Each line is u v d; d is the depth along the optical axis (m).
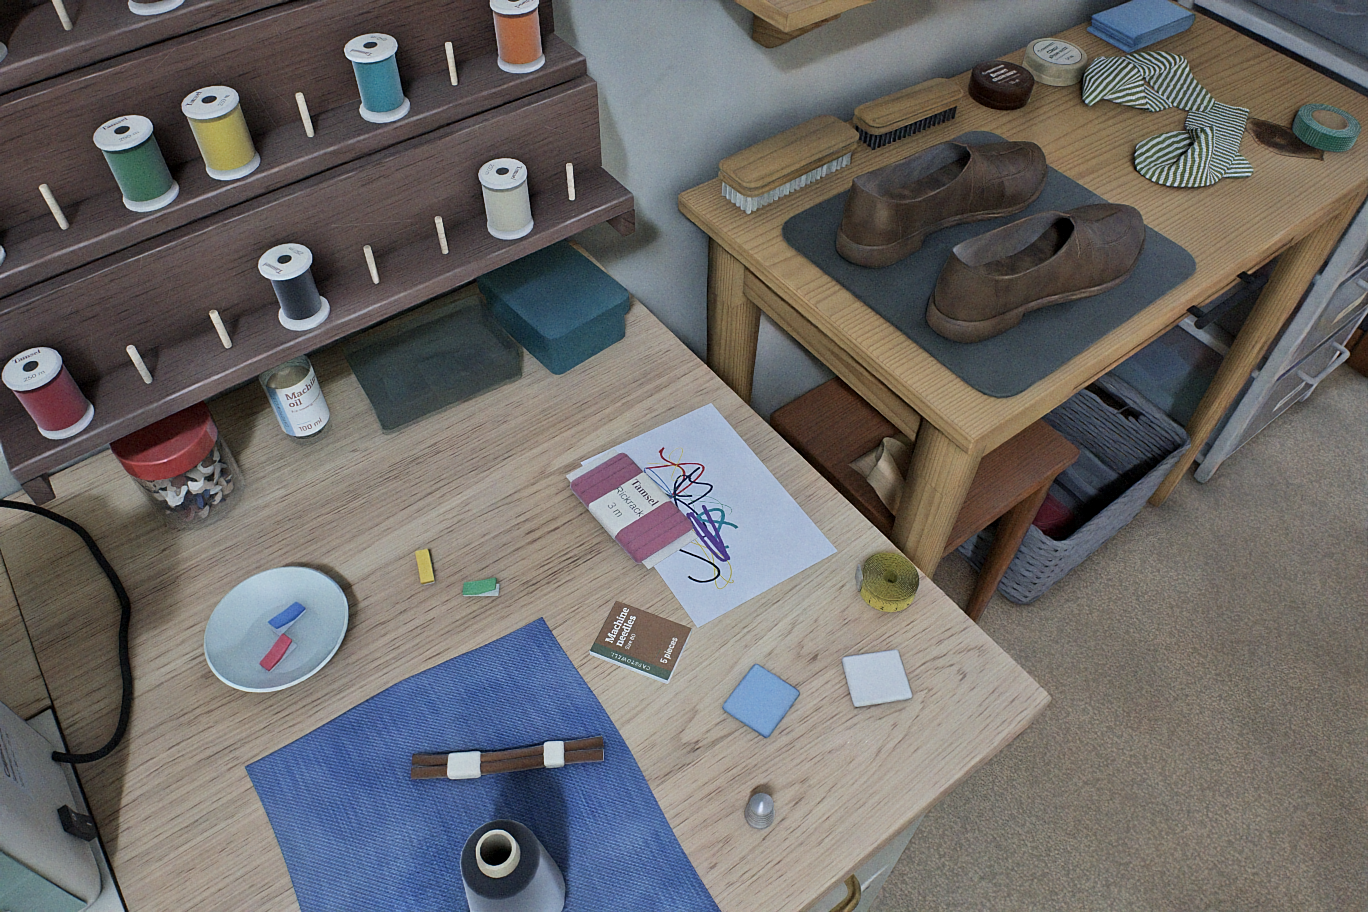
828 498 0.780
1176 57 1.173
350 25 0.611
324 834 0.606
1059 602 1.591
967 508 1.162
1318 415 1.863
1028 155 0.998
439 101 0.647
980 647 0.698
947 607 0.719
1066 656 1.529
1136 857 1.331
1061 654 1.531
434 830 0.609
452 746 0.645
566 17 0.815
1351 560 1.649
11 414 0.576
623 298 0.851
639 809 0.620
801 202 1.008
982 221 0.986
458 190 0.678
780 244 0.964
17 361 0.545
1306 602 1.595
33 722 0.648
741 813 0.621
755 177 0.967
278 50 0.593
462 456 0.802
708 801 0.625
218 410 0.830
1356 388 1.912
